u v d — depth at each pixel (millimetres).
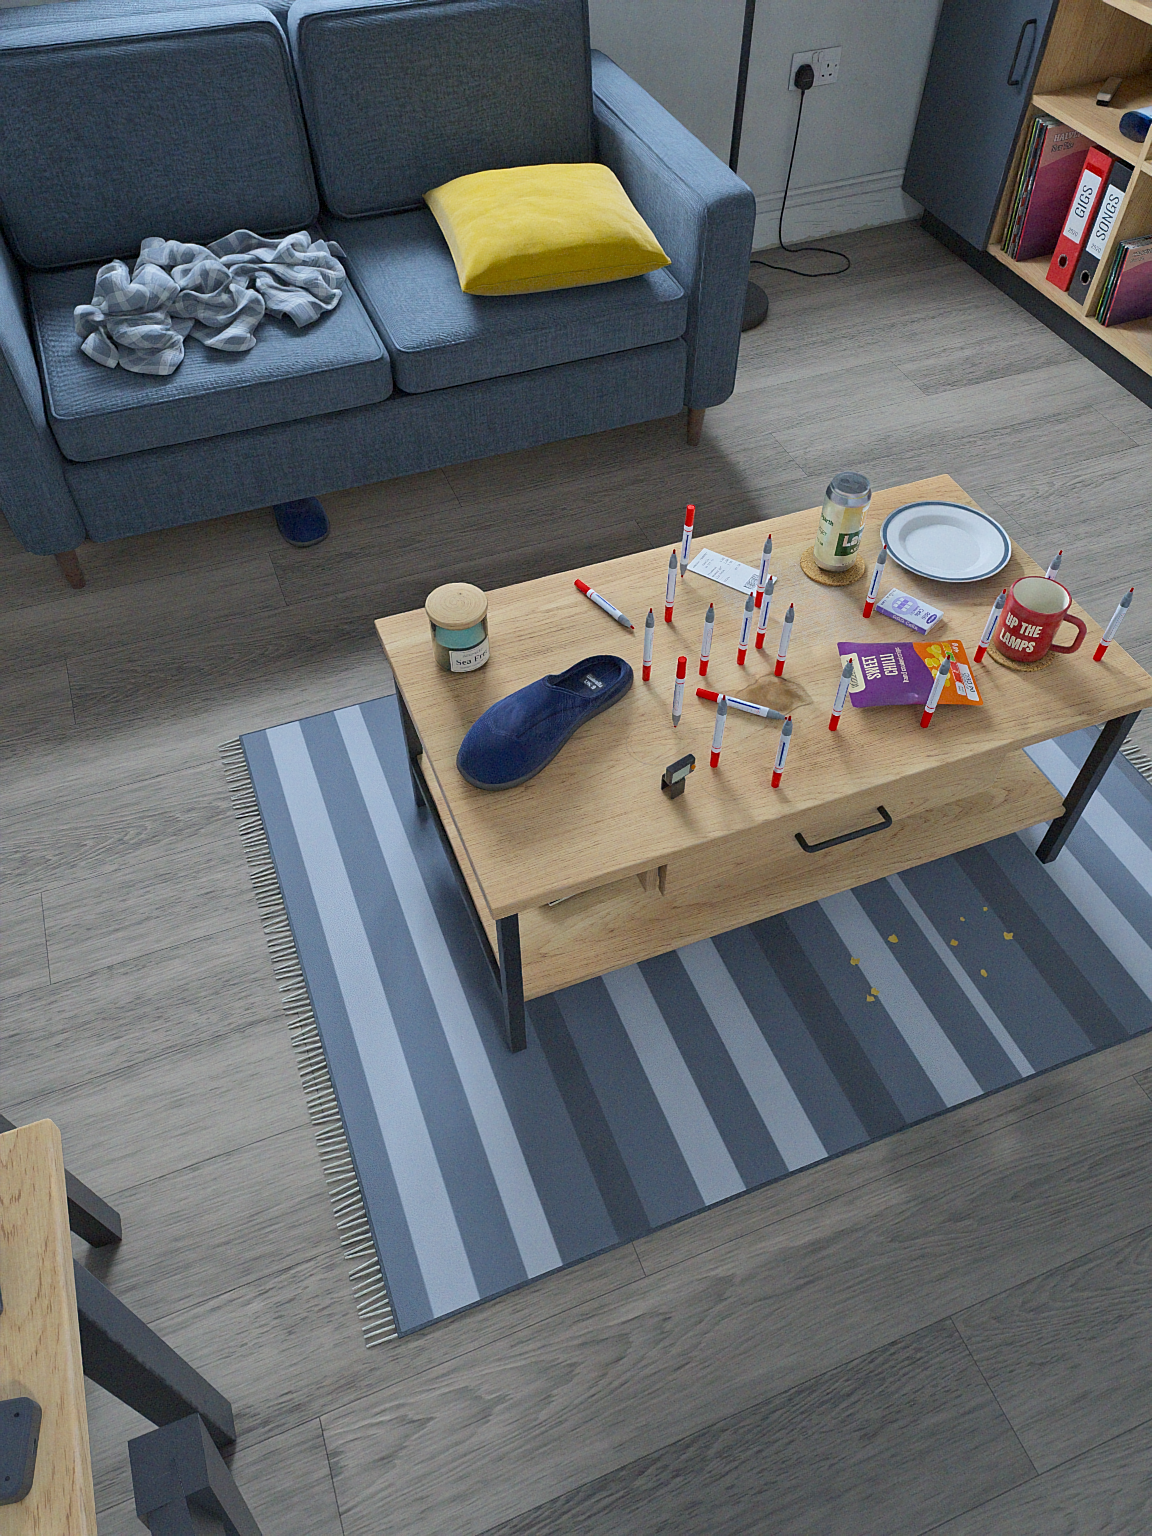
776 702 1576
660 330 2341
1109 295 2771
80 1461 723
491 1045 1699
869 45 3016
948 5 2962
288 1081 1669
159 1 2276
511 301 2263
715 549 1789
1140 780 2031
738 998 1750
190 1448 576
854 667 1590
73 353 2133
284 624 2296
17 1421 719
